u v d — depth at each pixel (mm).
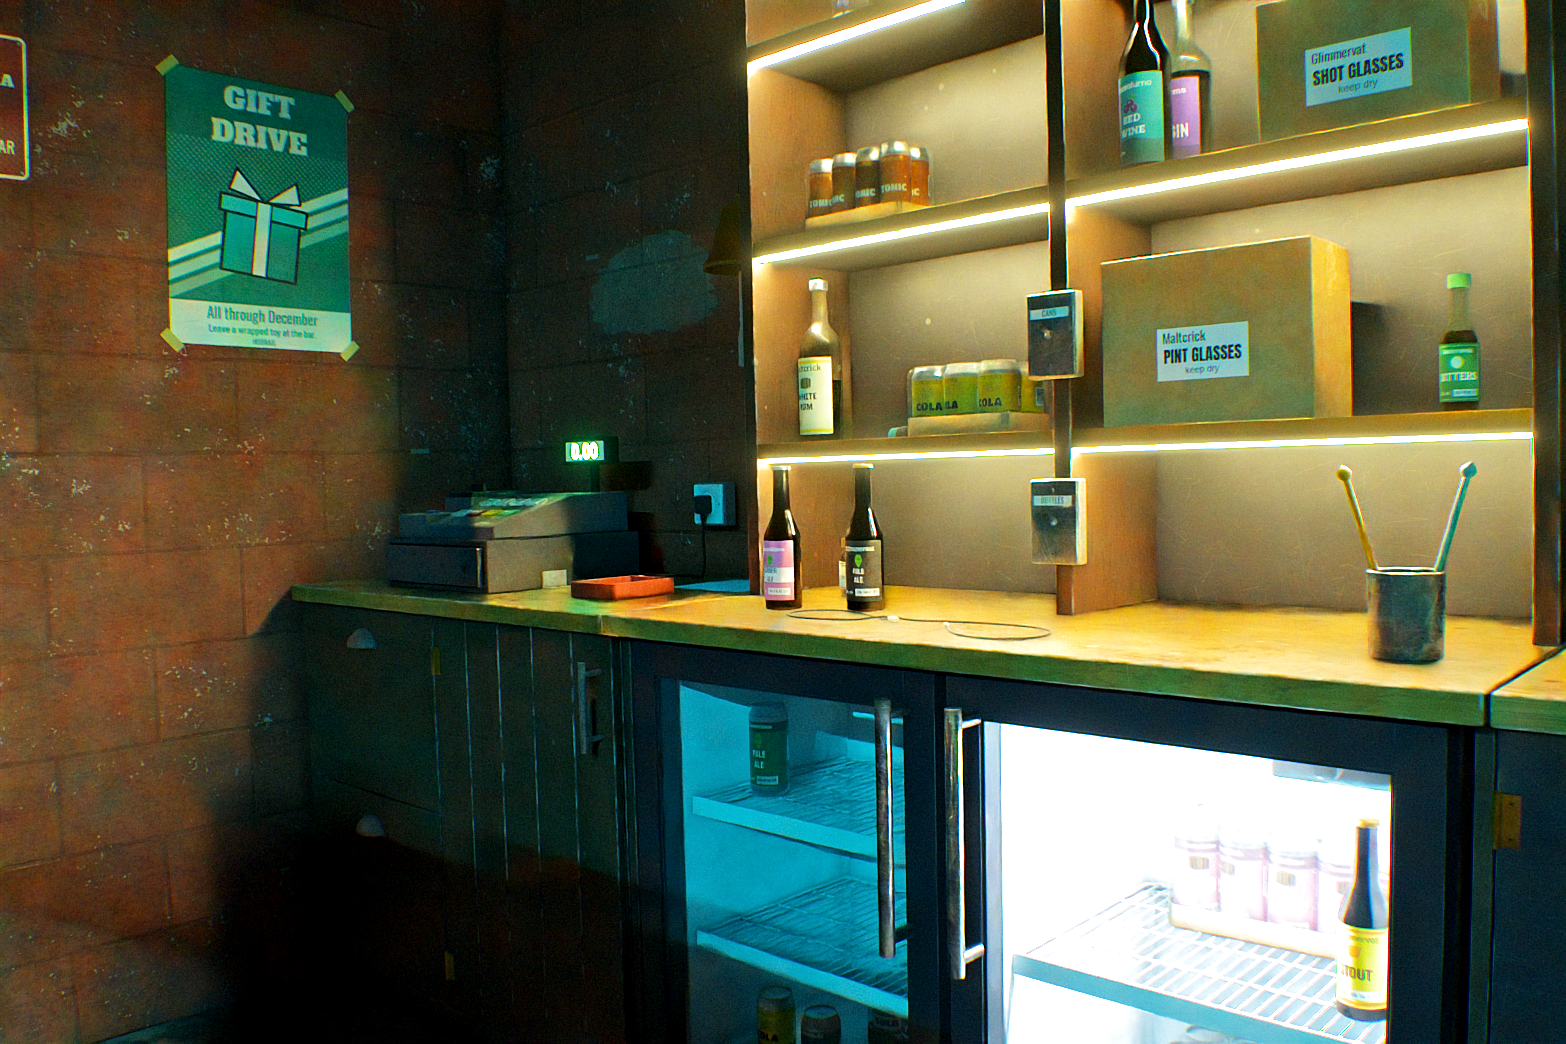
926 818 1637
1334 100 1547
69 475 2468
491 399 3203
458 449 3134
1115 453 1914
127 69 2531
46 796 2440
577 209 3013
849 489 2438
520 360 3202
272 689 2786
